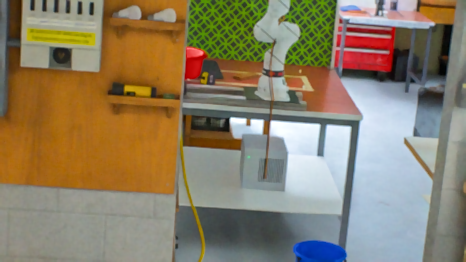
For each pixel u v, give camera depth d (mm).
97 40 3997
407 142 5289
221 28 6579
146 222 4301
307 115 5511
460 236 4407
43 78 4108
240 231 5982
